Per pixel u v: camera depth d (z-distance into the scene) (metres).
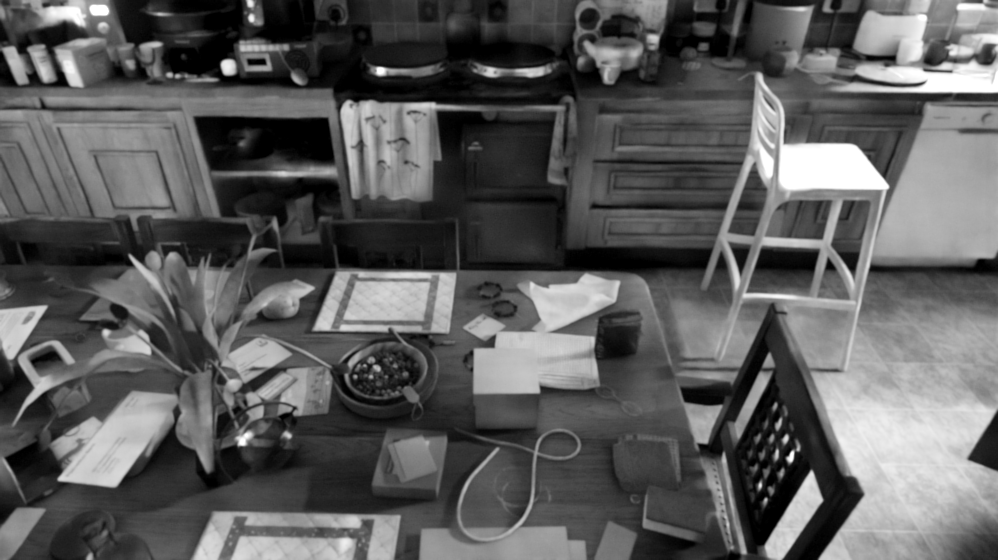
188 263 1.837
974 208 2.848
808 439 1.130
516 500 1.144
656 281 3.028
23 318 1.590
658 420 1.302
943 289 2.964
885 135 2.656
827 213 2.869
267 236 1.782
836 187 2.151
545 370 1.412
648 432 1.275
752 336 2.686
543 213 2.846
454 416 1.312
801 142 2.682
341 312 1.600
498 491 1.160
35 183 2.886
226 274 1.739
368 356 1.405
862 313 2.815
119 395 1.367
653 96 2.563
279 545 1.067
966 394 2.398
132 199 2.926
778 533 1.916
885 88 2.553
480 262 3.035
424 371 1.339
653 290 2.967
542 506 1.132
